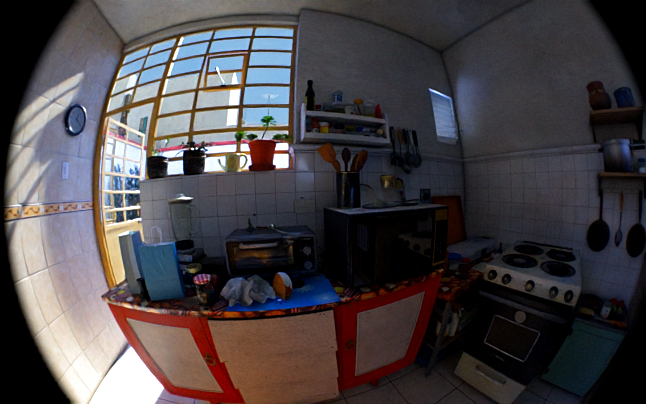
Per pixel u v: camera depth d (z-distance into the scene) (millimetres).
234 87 1010
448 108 1426
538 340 324
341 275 747
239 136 950
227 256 673
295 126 1027
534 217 824
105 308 559
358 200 873
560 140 561
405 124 1246
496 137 1090
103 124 638
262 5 858
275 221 1004
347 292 651
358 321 652
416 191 1283
